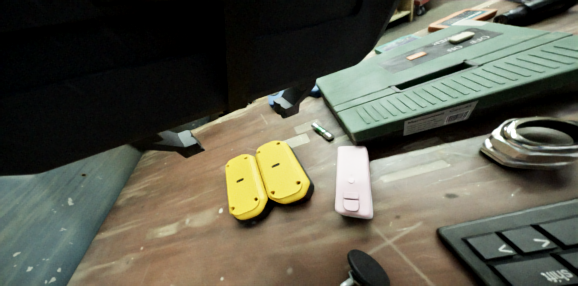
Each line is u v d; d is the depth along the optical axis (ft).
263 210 0.778
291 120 1.229
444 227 0.508
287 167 0.832
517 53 0.633
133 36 0.170
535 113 0.642
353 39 0.321
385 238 0.582
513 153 0.504
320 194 0.778
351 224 0.651
